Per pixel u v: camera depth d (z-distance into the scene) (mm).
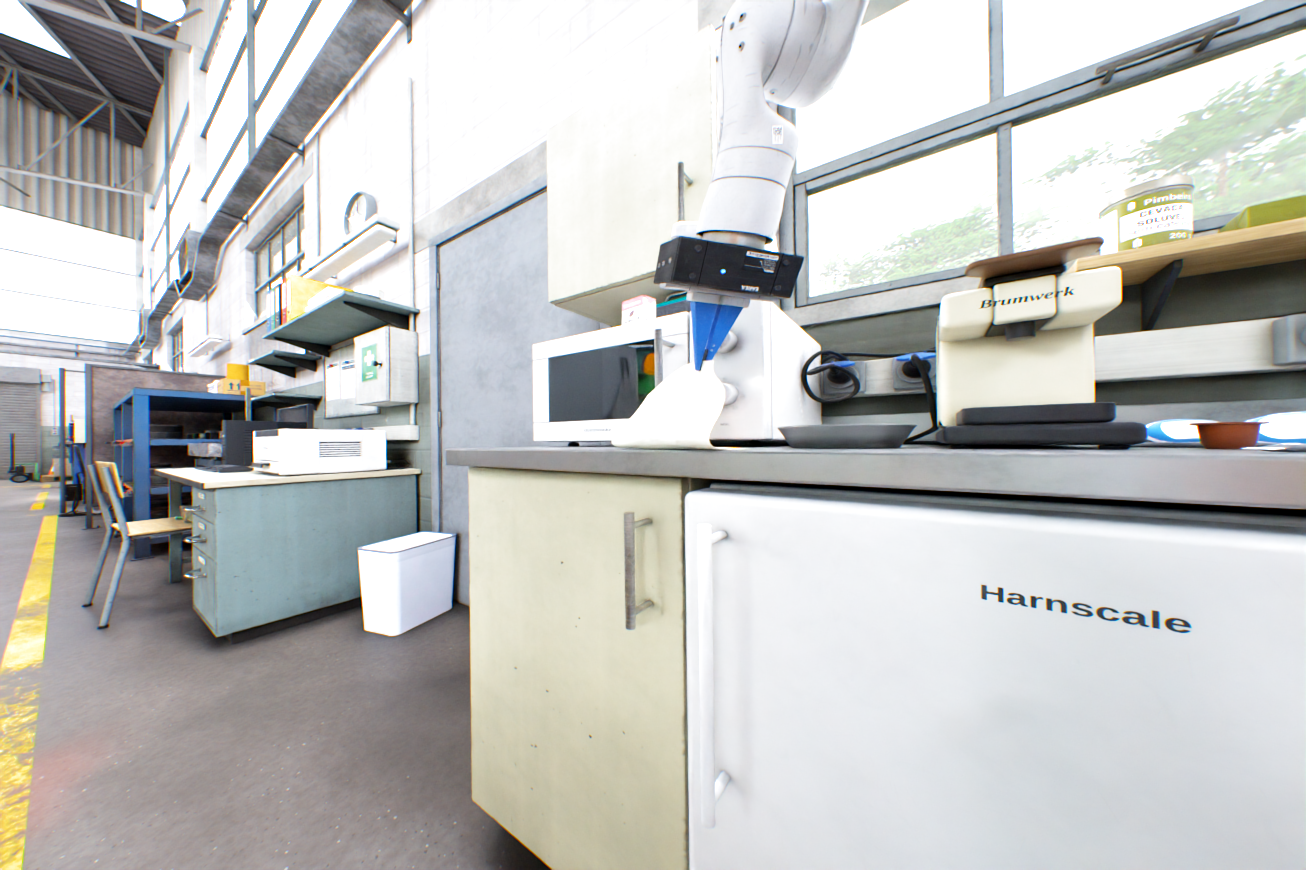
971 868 276
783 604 348
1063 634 250
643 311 752
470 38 1650
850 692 318
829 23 298
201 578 1483
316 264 2191
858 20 291
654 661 473
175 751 905
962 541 278
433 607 1583
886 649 304
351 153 2336
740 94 318
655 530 471
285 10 3426
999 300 394
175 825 729
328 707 1052
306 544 1539
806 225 969
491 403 1582
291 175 2952
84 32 6766
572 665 549
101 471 1702
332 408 2481
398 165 2009
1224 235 500
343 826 725
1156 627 228
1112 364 611
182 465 3732
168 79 6810
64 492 4078
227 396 2738
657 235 800
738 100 321
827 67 315
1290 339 504
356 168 2297
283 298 2124
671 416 444
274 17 3604
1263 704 208
